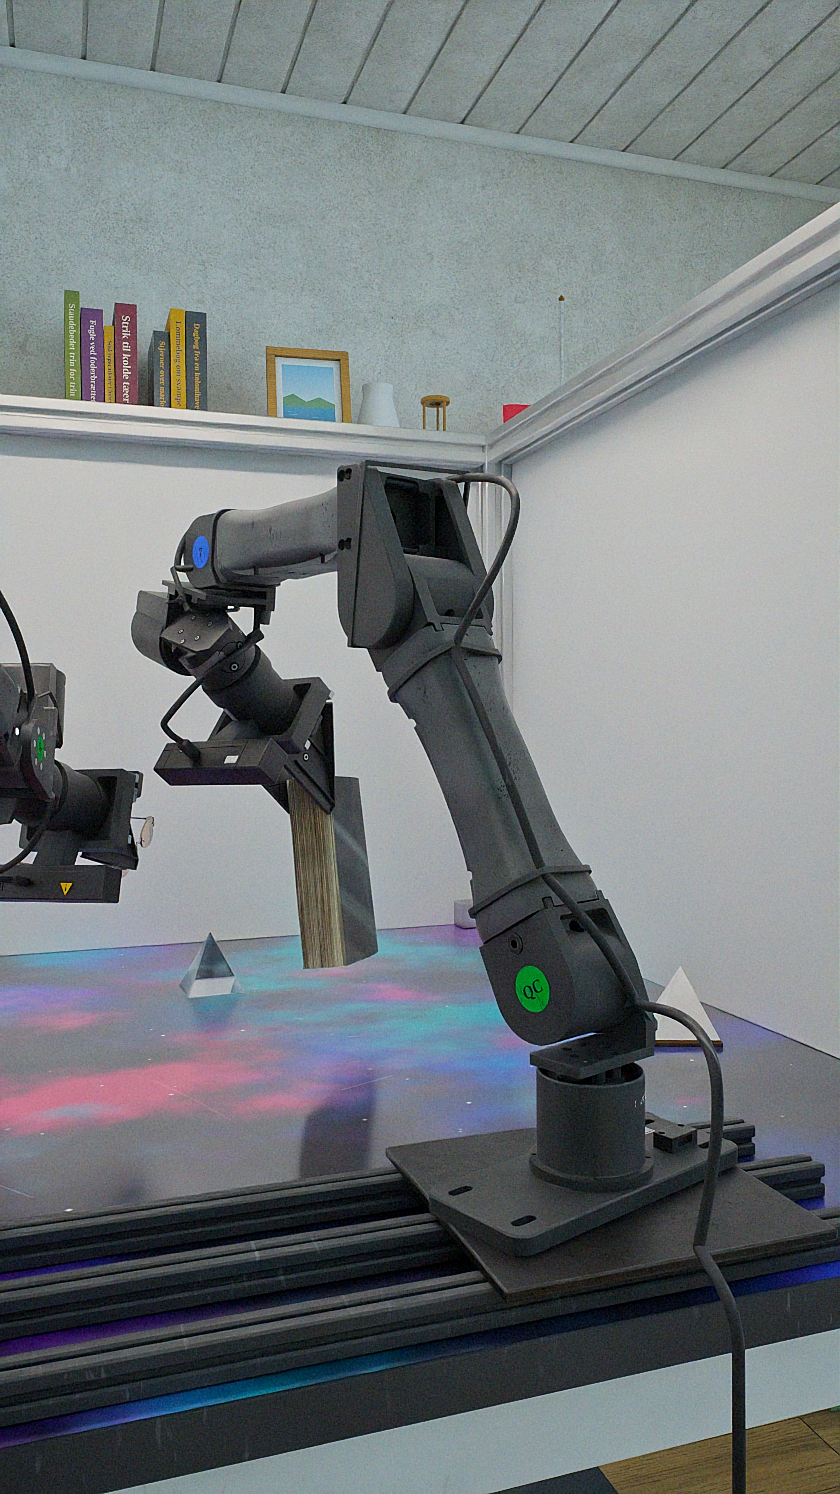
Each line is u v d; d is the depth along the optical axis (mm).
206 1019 1089
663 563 1199
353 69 2009
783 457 1004
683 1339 544
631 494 1261
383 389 2043
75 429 1383
